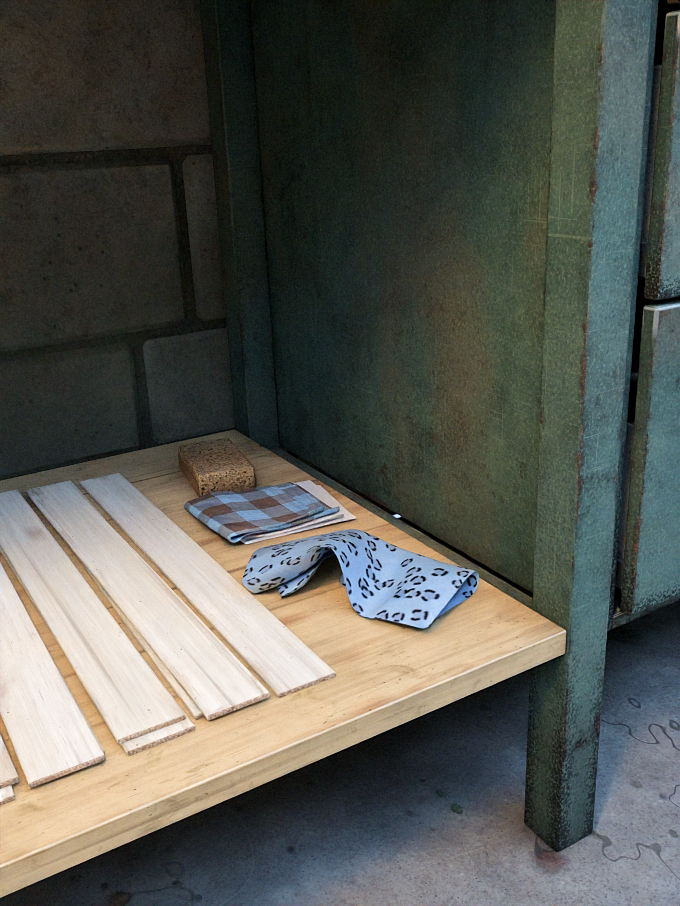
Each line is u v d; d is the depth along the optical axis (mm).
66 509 944
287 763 590
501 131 713
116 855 798
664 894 737
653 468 689
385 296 903
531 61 671
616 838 796
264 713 620
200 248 1150
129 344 1146
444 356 841
